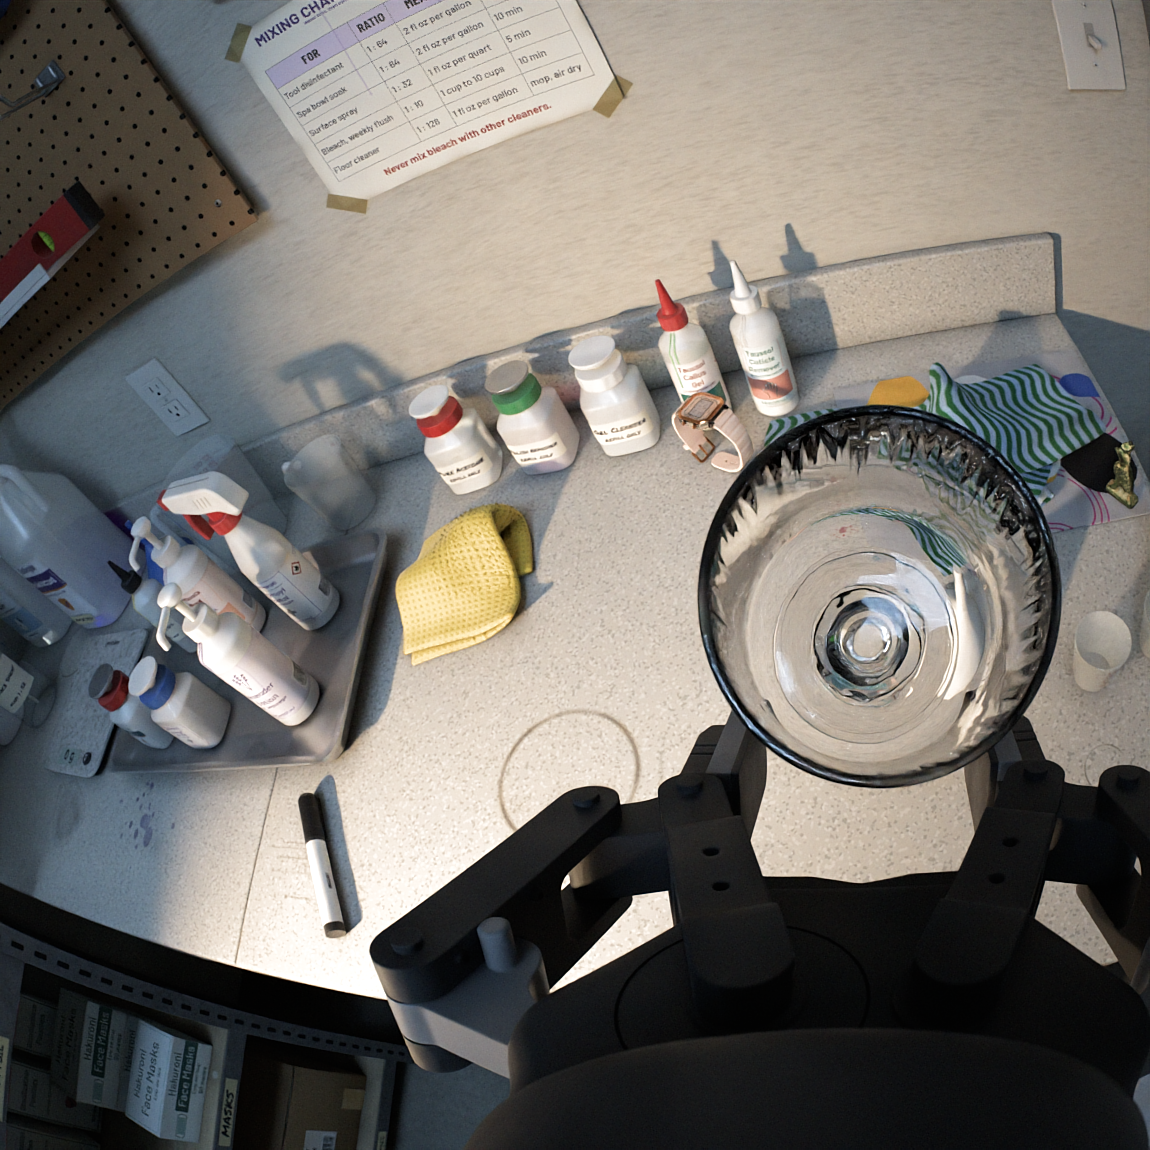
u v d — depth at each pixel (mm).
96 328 713
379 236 650
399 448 859
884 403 619
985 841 89
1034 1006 62
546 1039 78
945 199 544
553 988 446
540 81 512
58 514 875
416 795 585
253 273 686
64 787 805
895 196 555
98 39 425
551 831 127
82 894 675
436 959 95
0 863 782
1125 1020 53
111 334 750
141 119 507
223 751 705
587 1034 78
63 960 695
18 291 552
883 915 89
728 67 486
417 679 658
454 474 756
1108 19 334
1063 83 410
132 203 583
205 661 599
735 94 505
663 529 643
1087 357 640
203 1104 837
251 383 811
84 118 494
